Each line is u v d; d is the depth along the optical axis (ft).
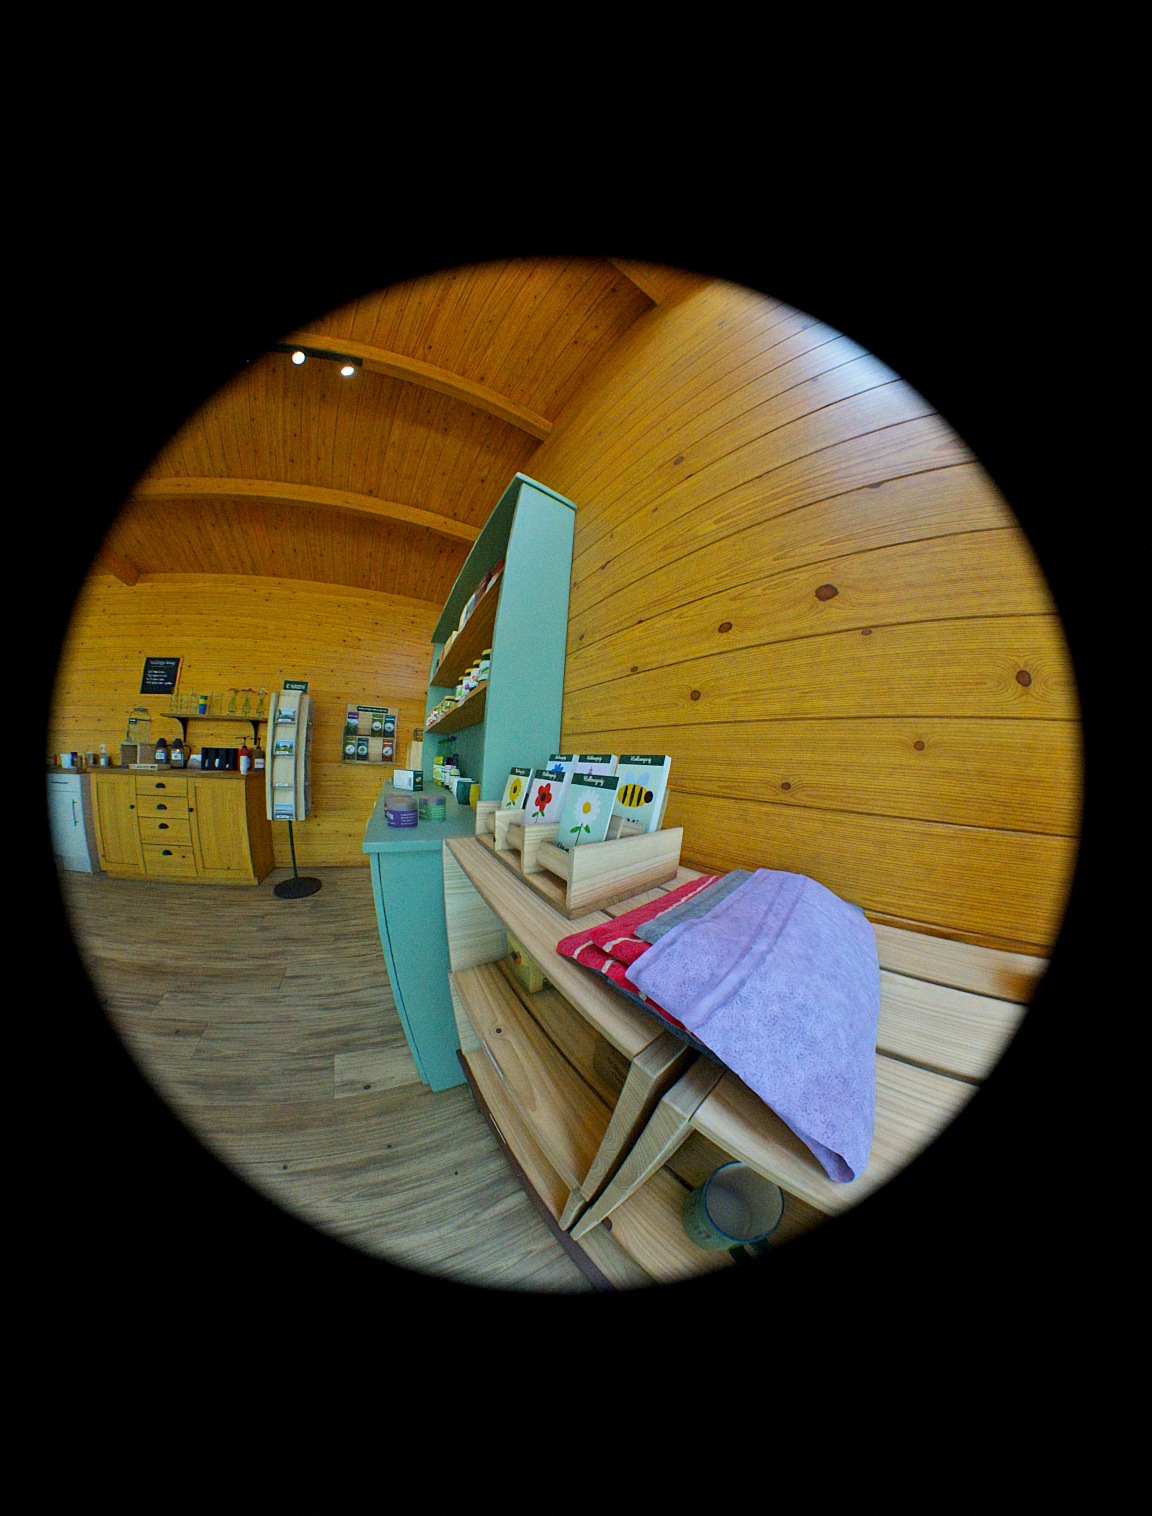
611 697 1.813
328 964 2.987
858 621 0.633
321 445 2.135
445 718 3.766
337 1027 1.998
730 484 0.941
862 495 0.453
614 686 1.790
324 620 5.844
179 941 1.682
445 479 3.898
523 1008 1.318
